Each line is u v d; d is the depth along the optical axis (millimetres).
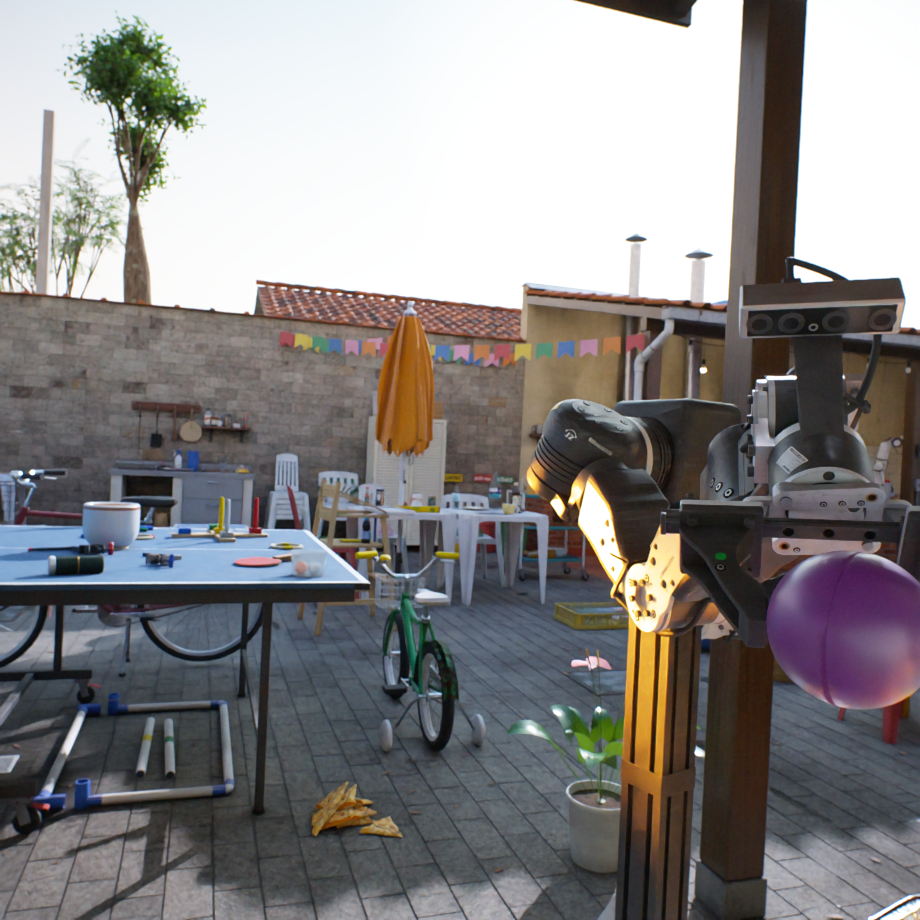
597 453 790
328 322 9207
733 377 2065
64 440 8410
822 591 334
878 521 417
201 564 2617
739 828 2016
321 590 2464
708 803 2090
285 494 8583
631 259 10256
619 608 5858
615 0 2255
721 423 895
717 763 2061
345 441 9333
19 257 10022
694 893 2121
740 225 2064
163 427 8711
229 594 2379
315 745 3077
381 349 8428
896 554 8502
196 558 2748
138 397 8626
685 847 931
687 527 425
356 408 9365
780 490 428
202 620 5154
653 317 7106
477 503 7507
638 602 674
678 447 862
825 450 438
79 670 3404
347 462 9346
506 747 3151
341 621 5322
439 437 9229
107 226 10998
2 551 2699
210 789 2578
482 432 9857
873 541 418
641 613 666
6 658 3809
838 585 332
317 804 2532
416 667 3301
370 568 5475
